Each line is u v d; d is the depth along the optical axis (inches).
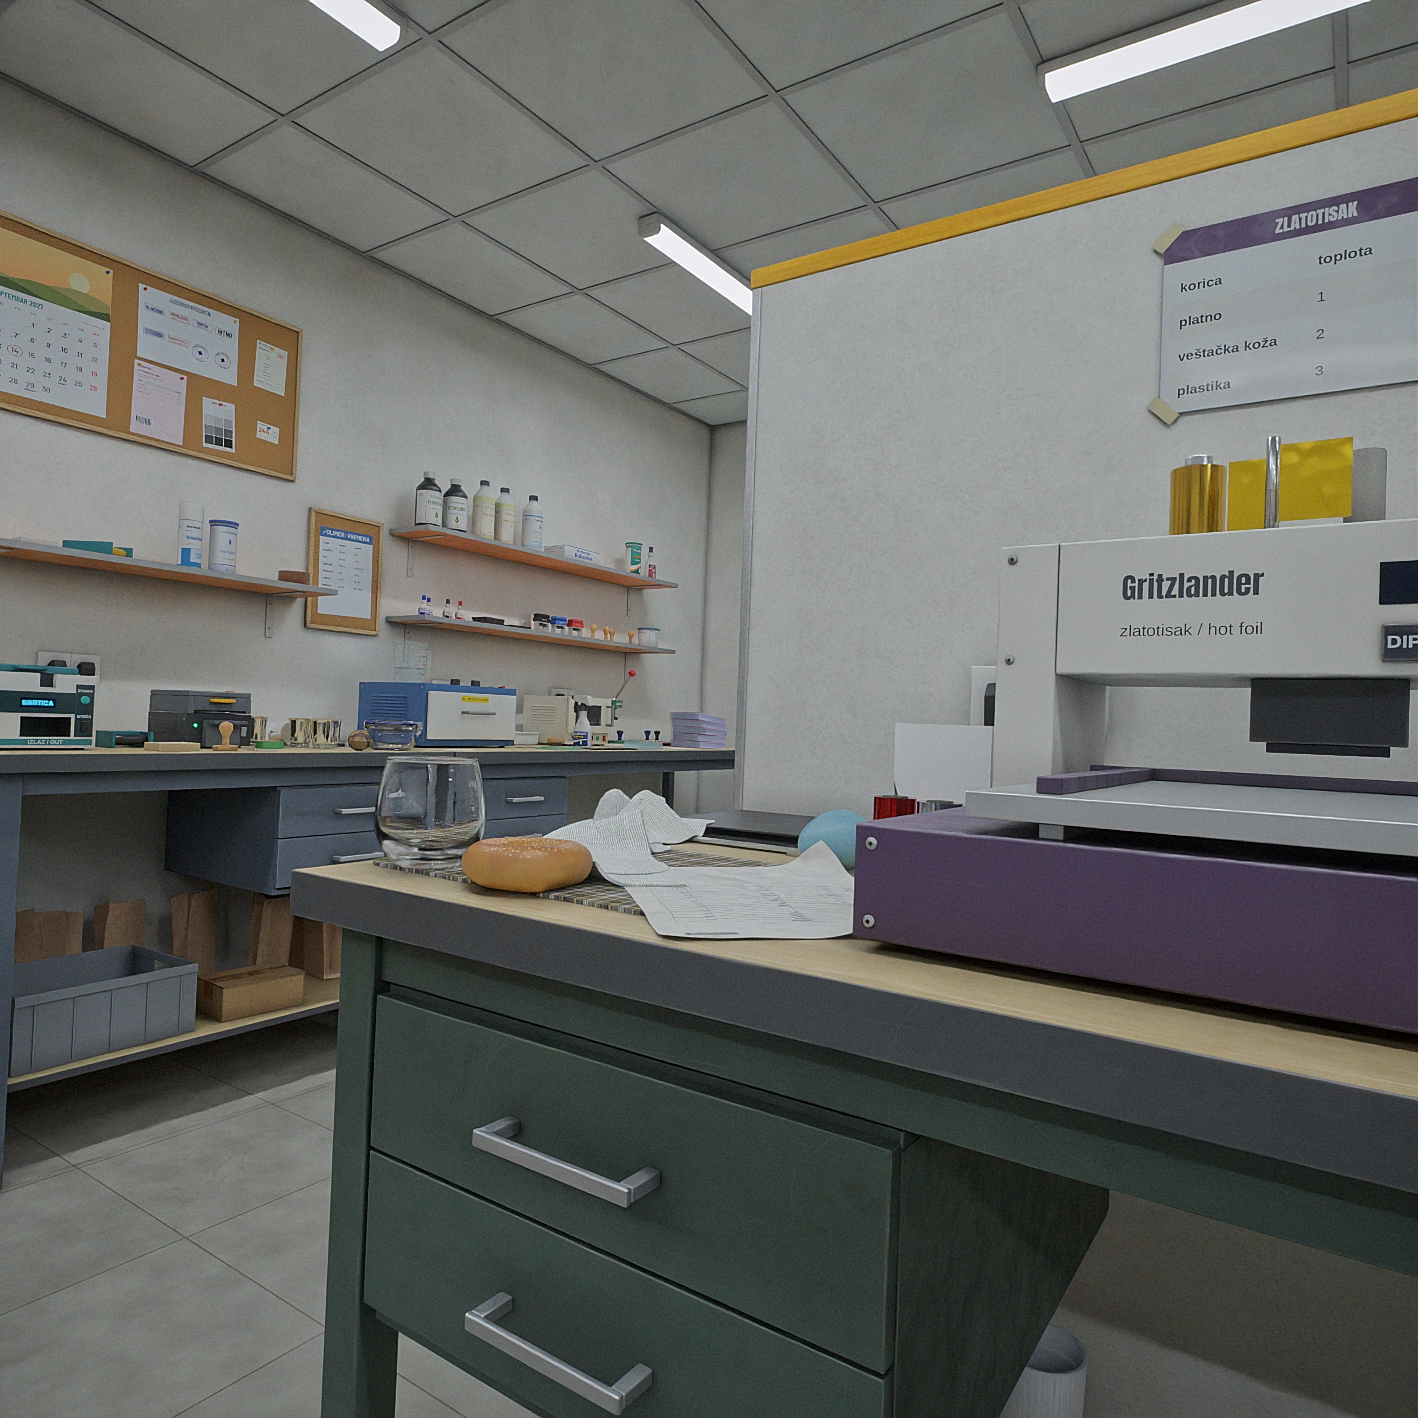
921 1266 22.62
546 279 138.74
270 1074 104.06
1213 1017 19.01
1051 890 20.92
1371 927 17.69
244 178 115.13
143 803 110.82
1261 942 18.67
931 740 40.56
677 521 195.92
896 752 41.33
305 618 127.01
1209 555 28.95
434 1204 29.31
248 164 112.12
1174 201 43.79
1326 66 89.13
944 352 49.73
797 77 93.43
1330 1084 15.67
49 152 101.49
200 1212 75.35
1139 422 44.29
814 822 35.85
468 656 150.75
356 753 102.76
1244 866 18.88
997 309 48.24
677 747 168.42
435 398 144.29
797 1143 22.42
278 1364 58.31
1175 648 29.38
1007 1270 28.42
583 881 31.19
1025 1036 18.43
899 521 50.80
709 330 154.60
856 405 52.46
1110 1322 43.62
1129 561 30.21
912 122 99.67
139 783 85.92
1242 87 92.43
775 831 43.74
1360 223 39.61
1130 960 19.98
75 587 104.46
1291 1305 39.76
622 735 182.78
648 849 37.73
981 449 48.45
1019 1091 18.46
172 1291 65.12
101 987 86.43
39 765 78.05
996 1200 27.37
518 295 144.39
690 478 199.37
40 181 100.87
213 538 112.12
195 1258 69.09
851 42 88.37
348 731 133.12
